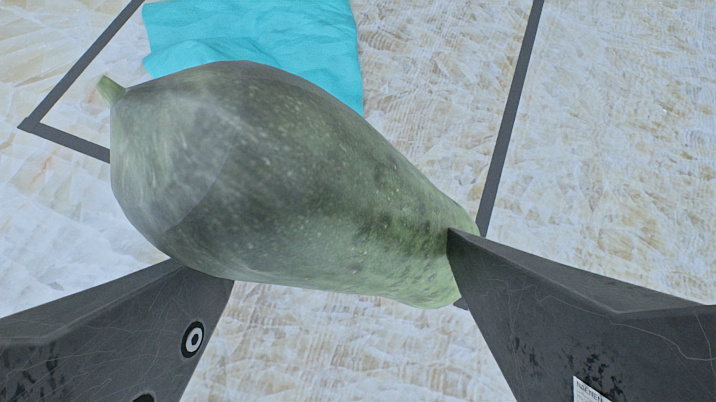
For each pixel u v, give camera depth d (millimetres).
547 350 57
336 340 284
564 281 55
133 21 384
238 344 278
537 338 60
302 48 371
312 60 372
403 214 75
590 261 320
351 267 70
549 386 57
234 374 271
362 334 286
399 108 365
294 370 274
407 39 399
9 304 279
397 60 387
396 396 272
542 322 58
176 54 311
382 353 282
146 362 58
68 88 350
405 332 289
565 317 52
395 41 397
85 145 330
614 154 361
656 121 379
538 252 320
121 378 53
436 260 97
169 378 64
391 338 287
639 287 52
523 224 328
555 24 421
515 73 390
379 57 387
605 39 417
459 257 89
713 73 408
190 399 263
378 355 282
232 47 341
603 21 427
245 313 287
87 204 310
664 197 347
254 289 294
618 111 381
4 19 375
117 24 381
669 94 393
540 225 329
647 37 422
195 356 73
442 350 286
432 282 103
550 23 421
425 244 87
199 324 74
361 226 64
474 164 347
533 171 349
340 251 64
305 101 53
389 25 404
